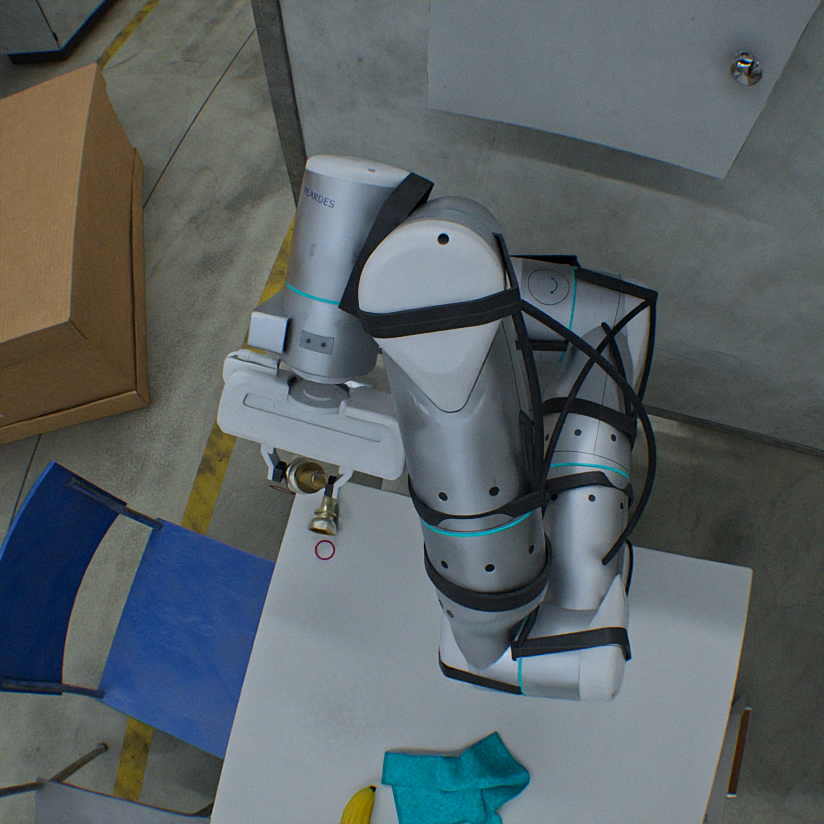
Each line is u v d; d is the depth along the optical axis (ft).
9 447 5.749
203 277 6.413
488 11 1.791
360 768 2.678
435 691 2.813
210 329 6.196
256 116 7.257
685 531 5.486
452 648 2.026
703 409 5.136
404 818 2.578
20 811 4.457
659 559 3.023
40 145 4.987
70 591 3.437
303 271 1.810
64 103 5.171
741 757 4.564
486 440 1.558
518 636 1.958
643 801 2.588
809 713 4.817
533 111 2.168
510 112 2.203
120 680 3.680
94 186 5.196
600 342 2.345
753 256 3.244
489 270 1.350
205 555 4.011
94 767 4.675
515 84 2.068
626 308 2.364
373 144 3.257
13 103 5.247
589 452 2.177
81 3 7.589
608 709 2.767
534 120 2.209
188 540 4.034
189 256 6.511
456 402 1.506
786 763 4.658
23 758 4.647
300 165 3.515
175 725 3.618
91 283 4.881
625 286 2.374
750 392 4.650
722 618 2.907
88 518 3.434
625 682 2.812
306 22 2.532
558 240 3.649
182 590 3.922
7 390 4.892
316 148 3.377
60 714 4.836
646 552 3.037
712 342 4.178
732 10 1.495
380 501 3.134
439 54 2.016
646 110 2.004
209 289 6.360
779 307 3.579
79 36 8.052
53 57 7.912
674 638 2.881
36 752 4.680
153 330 6.199
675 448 5.765
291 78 2.897
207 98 7.418
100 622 5.171
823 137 2.306
